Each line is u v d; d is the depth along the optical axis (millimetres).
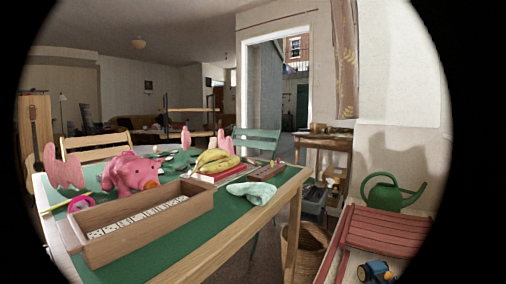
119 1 2467
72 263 233
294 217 714
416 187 827
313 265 840
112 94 5319
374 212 770
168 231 330
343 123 1909
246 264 1120
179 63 6427
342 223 727
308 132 1819
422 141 801
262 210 414
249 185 493
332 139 1572
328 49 2291
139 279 226
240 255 1200
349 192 1096
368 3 793
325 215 1650
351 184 1027
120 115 5555
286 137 6469
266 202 428
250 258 1143
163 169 702
